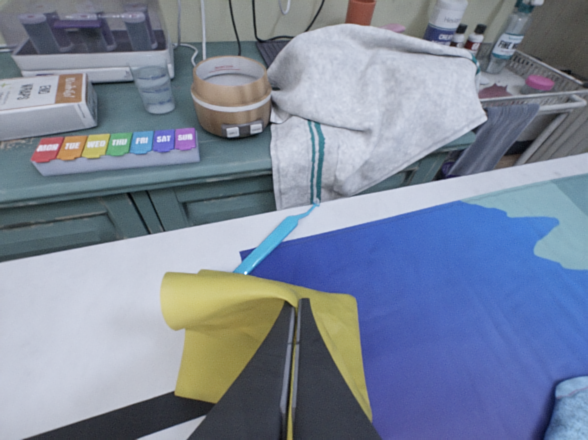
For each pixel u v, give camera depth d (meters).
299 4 0.645
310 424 0.064
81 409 0.222
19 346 0.249
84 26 0.403
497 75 0.780
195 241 0.331
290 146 0.381
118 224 0.418
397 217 0.374
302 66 0.401
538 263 0.339
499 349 0.270
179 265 0.309
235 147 0.393
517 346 0.273
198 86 0.361
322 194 0.452
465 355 0.265
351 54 0.405
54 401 0.225
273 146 0.388
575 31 1.838
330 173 0.405
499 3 0.762
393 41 0.411
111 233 0.438
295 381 0.079
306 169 0.402
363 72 0.416
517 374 0.257
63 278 0.292
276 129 0.415
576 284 0.322
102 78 0.473
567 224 0.384
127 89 0.479
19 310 0.268
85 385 0.233
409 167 0.492
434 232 0.361
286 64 0.435
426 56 0.414
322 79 0.392
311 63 0.387
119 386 0.234
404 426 0.227
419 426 0.227
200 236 0.336
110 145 0.339
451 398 0.241
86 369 0.240
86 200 0.372
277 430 0.064
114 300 0.280
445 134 0.400
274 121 0.425
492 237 0.361
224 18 0.629
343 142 0.383
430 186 0.419
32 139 0.376
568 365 0.265
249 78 0.431
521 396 0.245
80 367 0.241
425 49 0.407
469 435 0.225
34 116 0.361
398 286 0.308
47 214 0.373
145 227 0.442
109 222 0.421
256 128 0.387
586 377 0.253
